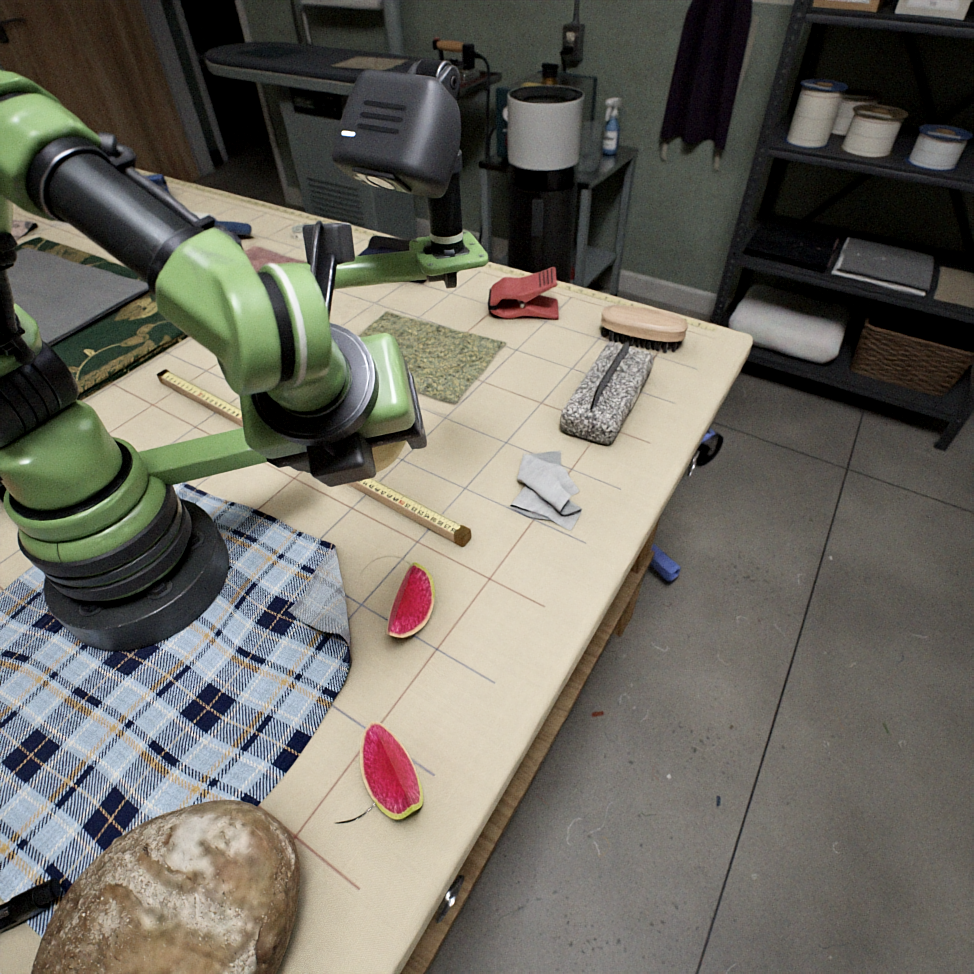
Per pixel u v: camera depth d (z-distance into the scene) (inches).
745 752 53.83
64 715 22.20
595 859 48.12
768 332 85.69
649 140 94.39
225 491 30.36
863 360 82.50
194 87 155.49
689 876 47.14
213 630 24.70
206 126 162.16
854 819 49.72
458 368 37.19
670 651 61.07
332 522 28.81
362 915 17.79
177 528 23.83
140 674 23.34
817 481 77.59
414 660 23.69
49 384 18.54
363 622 24.93
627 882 46.95
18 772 20.75
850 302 93.29
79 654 23.98
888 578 66.77
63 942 15.29
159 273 9.67
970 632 61.79
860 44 73.72
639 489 30.02
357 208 113.07
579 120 72.73
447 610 25.29
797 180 86.83
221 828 16.63
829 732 54.90
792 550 69.80
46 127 9.44
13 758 21.09
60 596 23.77
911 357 78.56
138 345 38.92
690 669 59.63
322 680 23.09
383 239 45.30
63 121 9.63
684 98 87.22
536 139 72.21
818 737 54.60
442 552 27.45
